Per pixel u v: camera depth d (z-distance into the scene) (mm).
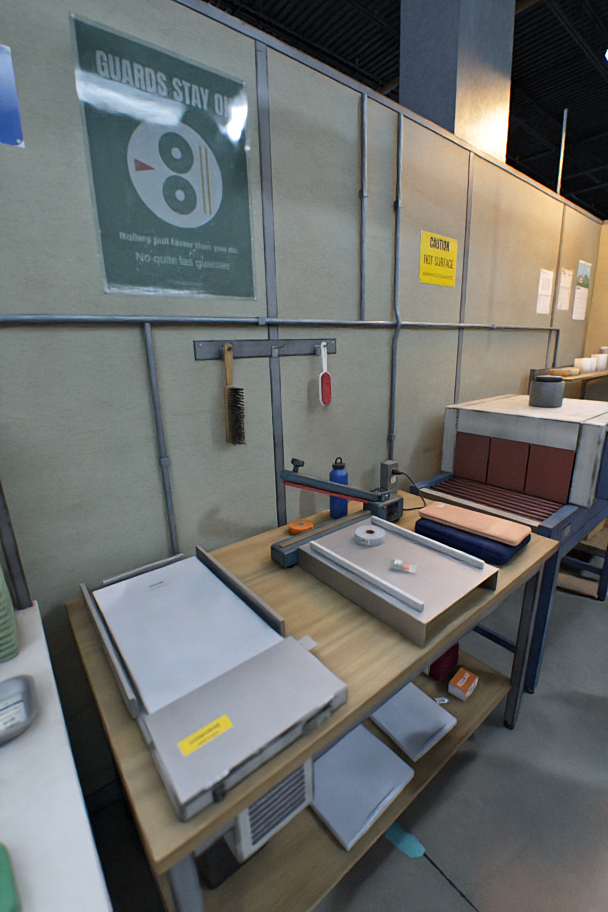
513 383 2626
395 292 1714
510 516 1559
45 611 1101
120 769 648
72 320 988
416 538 1244
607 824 1238
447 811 1305
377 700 796
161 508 1260
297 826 1094
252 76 1162
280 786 699
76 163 942
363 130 1434
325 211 1425
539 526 1460
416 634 905
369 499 1458
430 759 1269
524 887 1098
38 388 989
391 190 1605
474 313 2166
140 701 761
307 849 1039
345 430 1712
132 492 1192
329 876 980
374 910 1065
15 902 428
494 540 1266
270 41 1168
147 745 681
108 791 1329
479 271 2119
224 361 1264
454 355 2122
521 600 2394
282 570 1231
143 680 783
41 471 1030
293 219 1350
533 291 2557
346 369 1645
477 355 2270
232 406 1279
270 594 1112
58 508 1072
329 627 974
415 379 1949
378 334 1723
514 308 2439
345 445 1731
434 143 1709
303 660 816
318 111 1324
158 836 550
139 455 1183
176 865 583
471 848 1199
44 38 852
